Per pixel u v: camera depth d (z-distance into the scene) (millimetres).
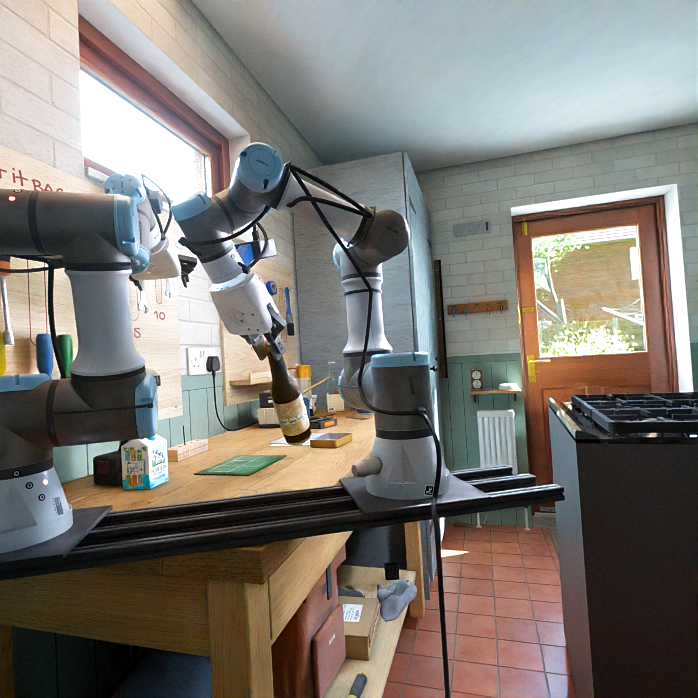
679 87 2212
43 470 566
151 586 618
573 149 2764
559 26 1744
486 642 1719
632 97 2277
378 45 1791
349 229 676
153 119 1529
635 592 980
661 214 2786
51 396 555
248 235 1865
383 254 687
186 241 700
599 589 1004
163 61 1396
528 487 661
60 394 559
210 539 546
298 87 2034
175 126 1594
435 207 3006
